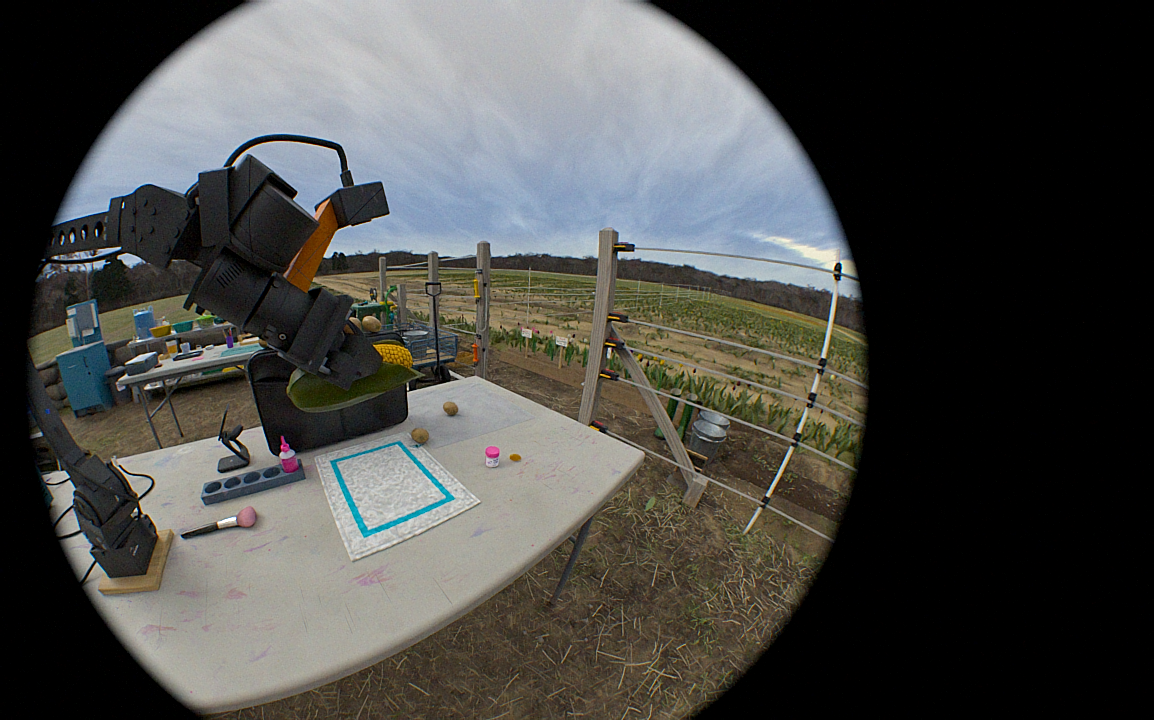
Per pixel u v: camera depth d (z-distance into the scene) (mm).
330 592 332
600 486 542
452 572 378
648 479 1509
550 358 3497
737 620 572
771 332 7505
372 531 447
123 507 253
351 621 294
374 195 218
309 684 210
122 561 234
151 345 2903
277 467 572
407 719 504
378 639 273
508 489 557
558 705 516
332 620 291
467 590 347
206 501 454
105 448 1555
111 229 133
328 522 464
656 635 658
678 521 1154
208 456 615
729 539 951
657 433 1934
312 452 676
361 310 3868
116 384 2312
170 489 474
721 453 1630
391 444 717
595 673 592
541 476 591
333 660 239
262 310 189
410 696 577
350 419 714
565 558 1078
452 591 346
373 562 391
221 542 380
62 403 2092
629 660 602
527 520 473
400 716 511
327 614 298
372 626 290
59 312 40499
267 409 598
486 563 391
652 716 389
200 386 3096
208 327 2816
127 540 251
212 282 158
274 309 195
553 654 687
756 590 645
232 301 173
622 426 2162
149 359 1405
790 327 9679
